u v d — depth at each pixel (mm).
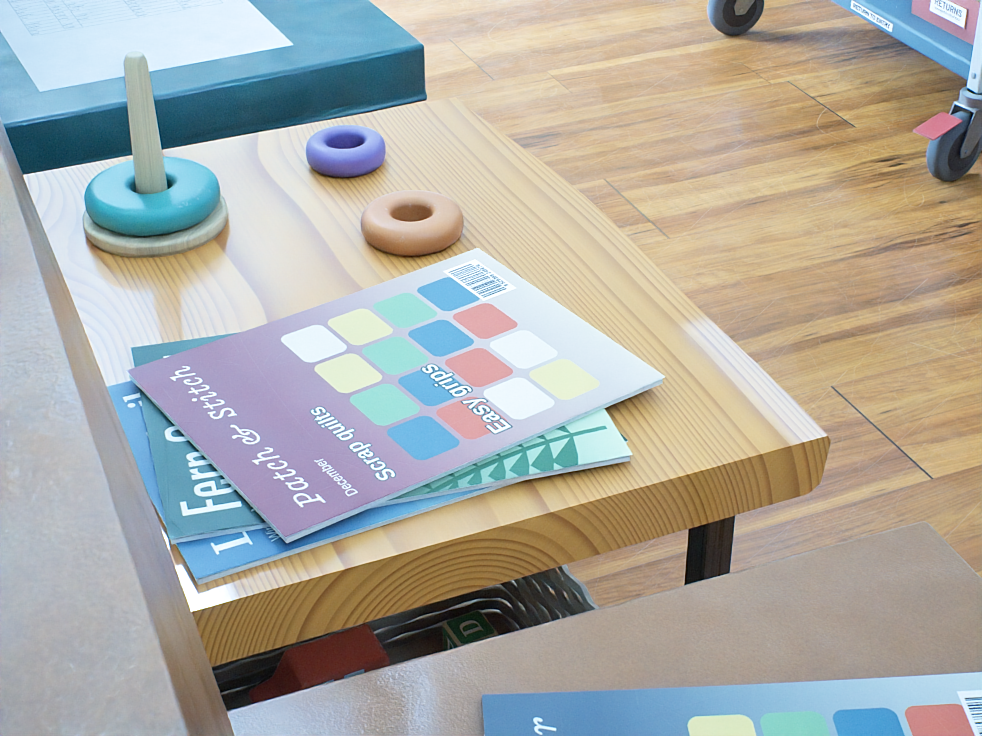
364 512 926
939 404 1832
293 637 901
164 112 1434
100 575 299
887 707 794
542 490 949
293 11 1597
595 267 1168
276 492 925
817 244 2145
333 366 1037
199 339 1073
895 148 2387
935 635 843
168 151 1333
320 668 1195
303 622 898
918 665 825
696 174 2320
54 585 298
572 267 1168
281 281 1154
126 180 1211
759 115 2487
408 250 1174
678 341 1084
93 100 1420
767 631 847
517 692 811
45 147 1402
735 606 863
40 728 270
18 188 449
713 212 2223
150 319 1112
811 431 997
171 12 1596
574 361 1039
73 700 274
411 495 932
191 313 1118
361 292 1115
